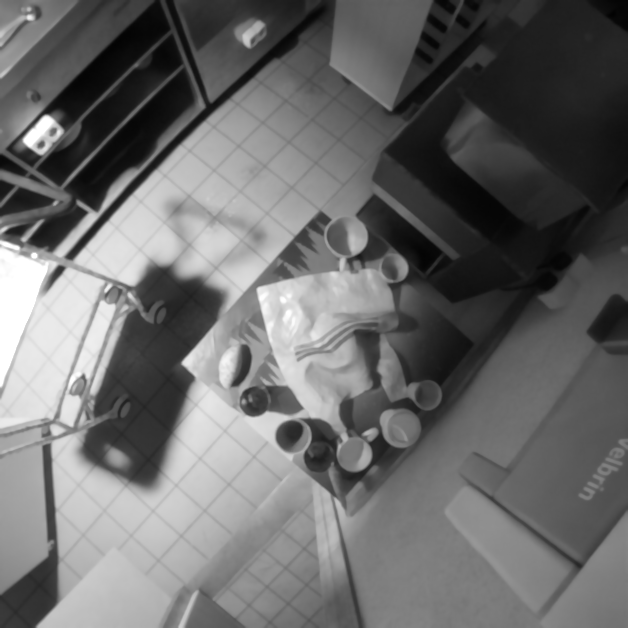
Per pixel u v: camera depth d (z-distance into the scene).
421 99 1.901
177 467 1.761
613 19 0.761
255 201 1.857
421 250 0.920
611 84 0.411
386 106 1.770
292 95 1.904
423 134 0.606
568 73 0.412
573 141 0.405
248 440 1.771
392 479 0.825
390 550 0.611
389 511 0.722
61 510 1.743
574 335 0.606
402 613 0.467
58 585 1.714
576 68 0.413
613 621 0.109
